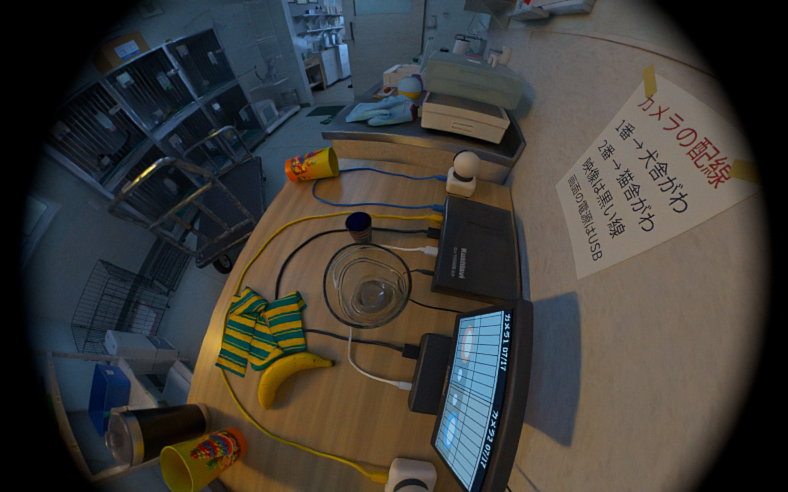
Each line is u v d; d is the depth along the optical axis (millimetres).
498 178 483
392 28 1276
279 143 1933
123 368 395
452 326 301
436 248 332
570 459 104
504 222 333
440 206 372
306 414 238
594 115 149
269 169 1694
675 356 55
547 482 111
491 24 620
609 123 126
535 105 306
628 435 65
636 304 103
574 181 207
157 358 651
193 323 1008
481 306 315
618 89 98
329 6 1836
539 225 301
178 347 918
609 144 134
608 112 124
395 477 171
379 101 559
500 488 75
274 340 282
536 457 147
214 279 1163
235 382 248
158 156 899
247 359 266
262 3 859
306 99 2341
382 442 224
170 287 1119
